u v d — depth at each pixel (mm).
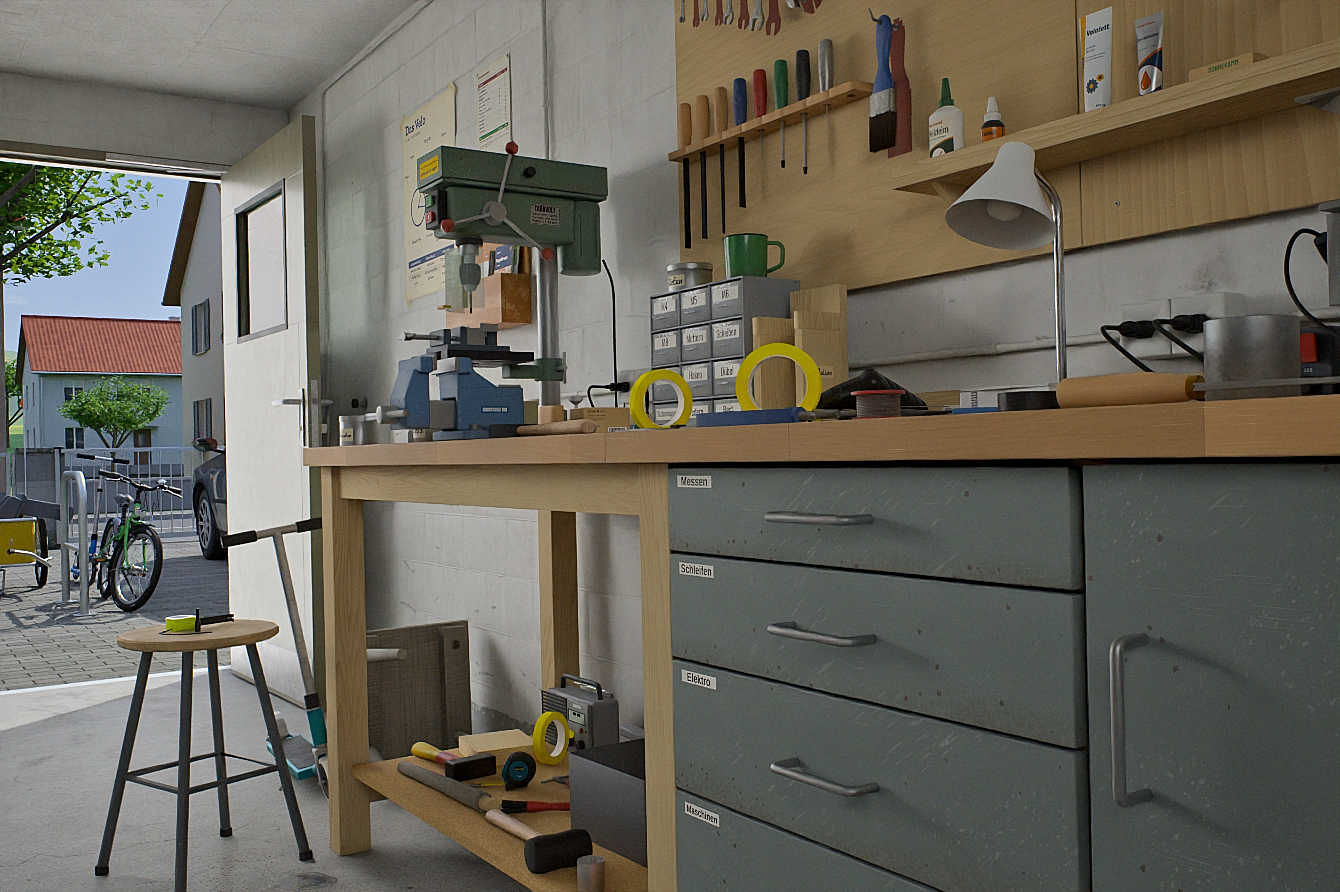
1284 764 816
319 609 3926
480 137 3346
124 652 5343
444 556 3623
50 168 21979
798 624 1246
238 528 4578
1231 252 1509
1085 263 1690
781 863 1276
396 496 2255
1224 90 1370
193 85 4509
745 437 1276
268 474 4264
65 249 25639
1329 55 1270
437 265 3617
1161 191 1561
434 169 2493
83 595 6683
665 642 1466
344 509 2544
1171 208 1549
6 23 3825
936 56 1886
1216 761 858
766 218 2250
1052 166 1690
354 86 4220
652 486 1485
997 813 1028
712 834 1382
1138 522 908
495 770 2444
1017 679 1008
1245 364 986
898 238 1963
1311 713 800
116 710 4080
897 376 2007
